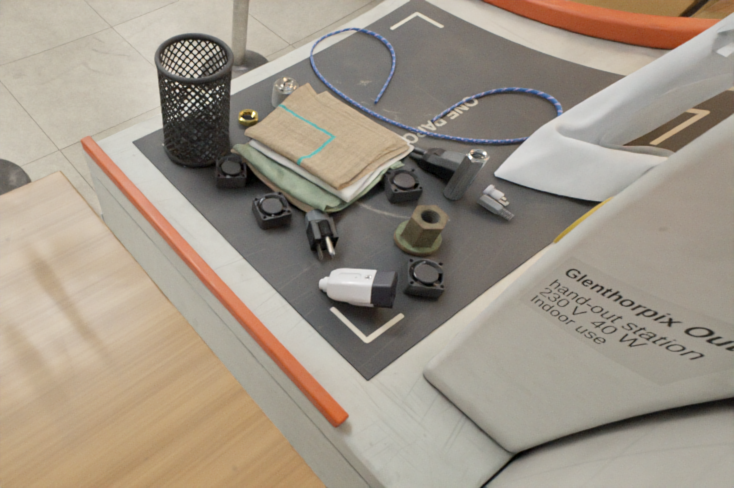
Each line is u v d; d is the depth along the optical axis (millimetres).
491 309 299
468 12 665
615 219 224
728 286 216
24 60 1990
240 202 495
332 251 432
